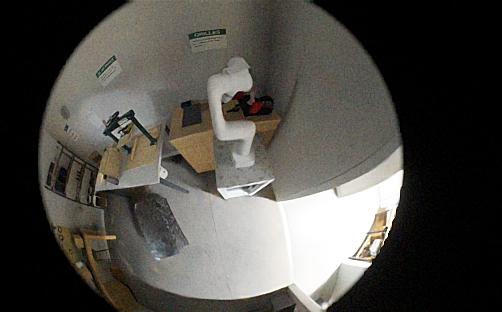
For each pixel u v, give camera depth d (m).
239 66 0.276
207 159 1.141
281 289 0.515
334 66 0.136
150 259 0.927
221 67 0.671
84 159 0.958
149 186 1.484
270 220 1.133
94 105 0.454
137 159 0.802
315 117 0.435
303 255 0.761
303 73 0.366
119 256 0.822
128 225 1.195
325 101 0.313
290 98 0.605
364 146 0.137
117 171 0.779
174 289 0.654
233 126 0.388
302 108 0.523
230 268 0.881
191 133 0.735
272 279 0.678
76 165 0.738
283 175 1.005
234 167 0.614
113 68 0.312
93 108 0.469
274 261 0.839
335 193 1.053
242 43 0.469
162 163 1.685
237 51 0.539
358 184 0.568
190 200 1.370
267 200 1.259
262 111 0.765
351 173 0.224
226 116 0.776
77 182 0.707
